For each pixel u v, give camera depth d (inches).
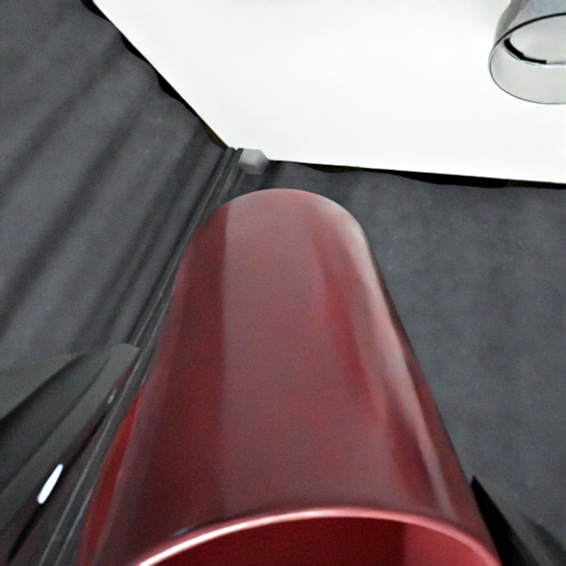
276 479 2.42
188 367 3.40
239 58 20.28
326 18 15.99
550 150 17.76
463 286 19.46
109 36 21.55
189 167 27.93
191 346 3.61
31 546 2.26
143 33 21.43
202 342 3.57
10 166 17.73
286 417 2.76
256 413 2.81
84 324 21.00
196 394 3.11
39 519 2.20
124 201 23.14
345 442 2.64
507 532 3.05
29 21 18.44
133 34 21.86
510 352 16.79
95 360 3.17
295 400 2.87
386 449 2.69
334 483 2.41
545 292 17.54
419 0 13.78
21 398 2.44
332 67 18.34
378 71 17.48
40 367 2.78
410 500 2.46
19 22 18.05
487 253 19.93
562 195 19.66
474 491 3.49
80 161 20.47
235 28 18.45
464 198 22.34
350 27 15.93
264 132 26.01
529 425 15.13
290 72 19.76
